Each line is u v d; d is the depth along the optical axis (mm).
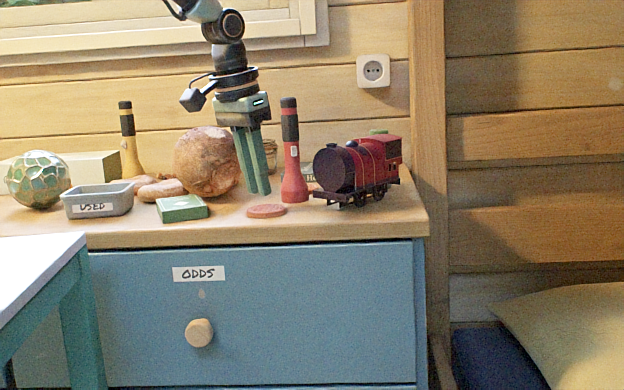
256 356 884
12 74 1307
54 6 1304
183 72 1279
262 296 863
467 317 1344
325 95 1264
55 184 997
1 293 574
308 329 869
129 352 899
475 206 1290
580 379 860
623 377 821
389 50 1235
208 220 884
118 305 884
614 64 1207
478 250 1248
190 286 869
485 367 1092
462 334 1228
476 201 1287
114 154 1234
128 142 1172
